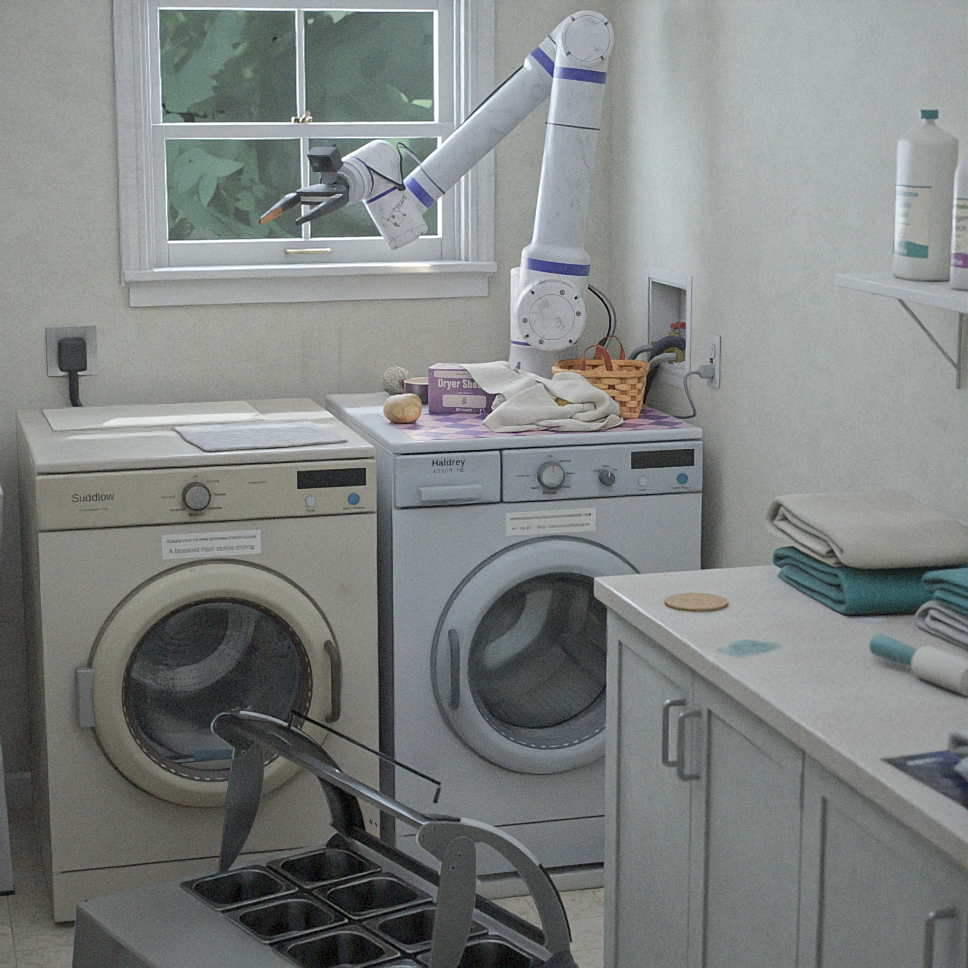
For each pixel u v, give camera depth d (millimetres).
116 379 4813
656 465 4380
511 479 4298
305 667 4225
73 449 4172
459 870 3390
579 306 4570
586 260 4591
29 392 4764
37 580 4155
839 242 3836
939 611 3029
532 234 5025
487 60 4899
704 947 3067
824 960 2659
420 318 4987
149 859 4240
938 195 3237
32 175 4676
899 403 3637
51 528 4054
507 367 4596
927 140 3228
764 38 4118
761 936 2858
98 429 4413
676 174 4622
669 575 3401
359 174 4489
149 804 4218
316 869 4077
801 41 3951
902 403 3626
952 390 3450
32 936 4192
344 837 4130
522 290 4606
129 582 4122
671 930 3208
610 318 4862
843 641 2999
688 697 3064
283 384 4924
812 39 3903
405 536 4263
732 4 4265
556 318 4574
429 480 4249
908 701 2707
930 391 3524
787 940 2754
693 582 3353
